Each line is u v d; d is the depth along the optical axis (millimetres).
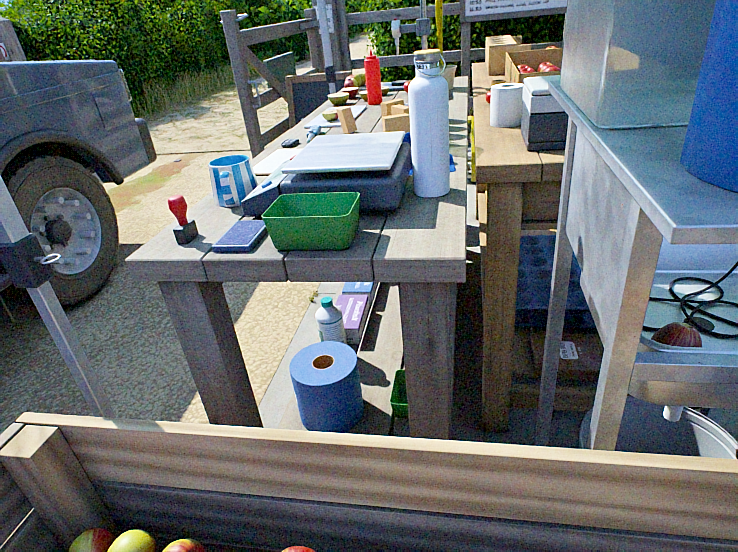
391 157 872
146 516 771
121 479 728
